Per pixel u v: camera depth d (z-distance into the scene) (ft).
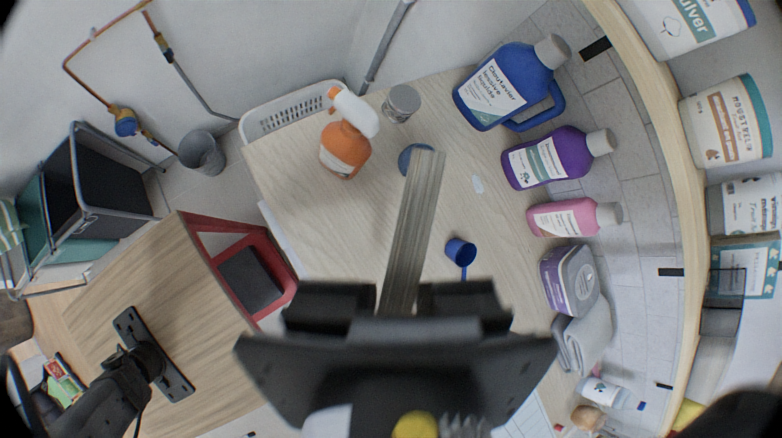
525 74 1.207
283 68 3.216
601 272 1.829
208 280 1.094
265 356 0.204
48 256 0.964
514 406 0.255
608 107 1.229
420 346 0.220
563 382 1.917
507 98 1.399
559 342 1.795
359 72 3.836
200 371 0.986
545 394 1.825
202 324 1.045
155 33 1.243
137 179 2.521
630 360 1.724
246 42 2.292
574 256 1.602
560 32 1.213
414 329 0.241
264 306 3.060
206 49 1.988
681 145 0.518
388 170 1.576
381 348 0.218
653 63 0.552
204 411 0.931
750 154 0.321
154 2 1.024
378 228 1.515
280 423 3.445
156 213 3.286
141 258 0.964
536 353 0.206
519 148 1.668
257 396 1.071
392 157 1.595
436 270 1.601
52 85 0.649
